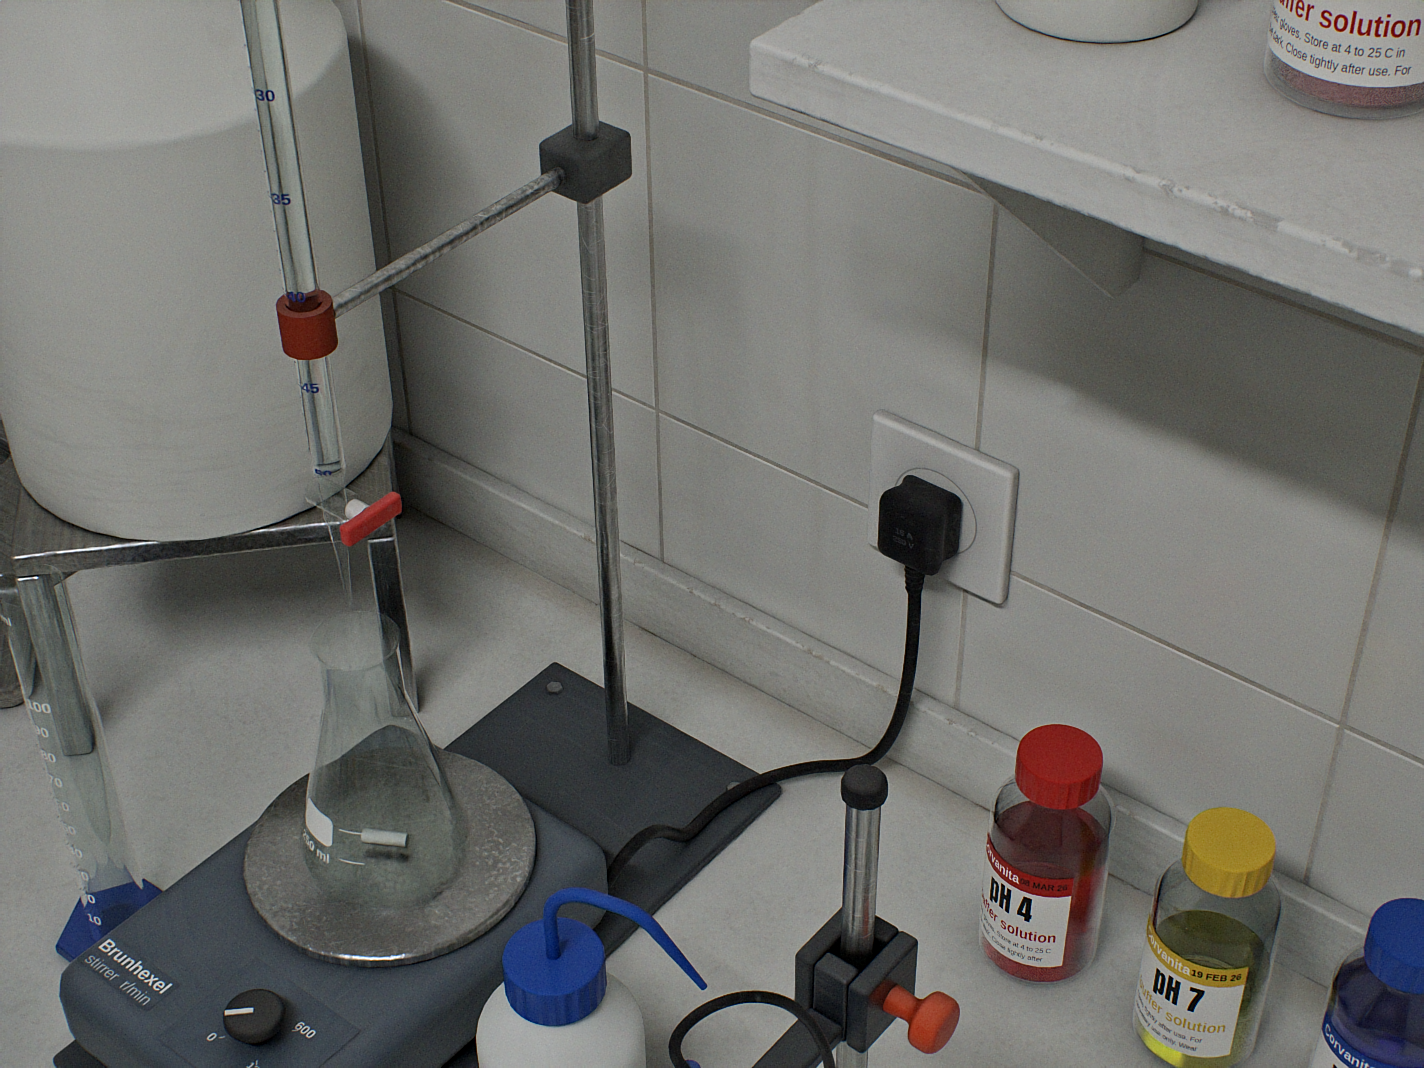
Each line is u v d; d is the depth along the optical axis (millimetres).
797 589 1213
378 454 1199
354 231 1116
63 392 1088
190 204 1022
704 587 1255
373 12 1194
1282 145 691
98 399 1084
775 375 1135
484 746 1215
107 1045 1004
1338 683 998
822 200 1051
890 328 1065
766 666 1244
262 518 1144
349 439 1163
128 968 1012
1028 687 1133
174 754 1223
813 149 1038
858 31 757
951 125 714
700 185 1099
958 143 716
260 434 1113
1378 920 942
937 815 1181
